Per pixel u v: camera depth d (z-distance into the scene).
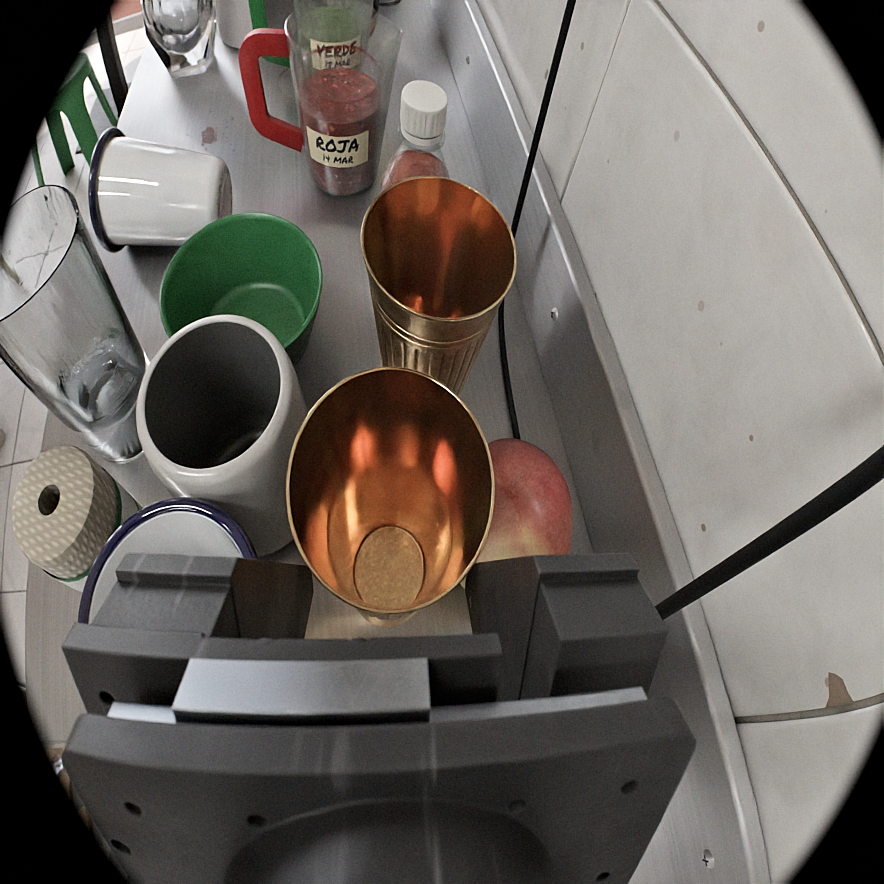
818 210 0.145
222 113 0.429
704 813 0.211
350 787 0.056
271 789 0.054
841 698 0.148
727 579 0.127
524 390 0.357
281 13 0.469
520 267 0.387
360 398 0.190
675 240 0.223
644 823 0.072
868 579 0.138
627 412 0.265
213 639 0.069
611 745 0.061
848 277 0.137
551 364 0.347
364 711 0.062
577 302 0.299
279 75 0.469
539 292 0.355
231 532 0.180
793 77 0.144
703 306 0.210
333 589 0.148
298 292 0.338
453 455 0.204
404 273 0.272
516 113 0.369
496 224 0.238
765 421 0.181
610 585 0.095
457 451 0.200
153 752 0.052
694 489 0.229
